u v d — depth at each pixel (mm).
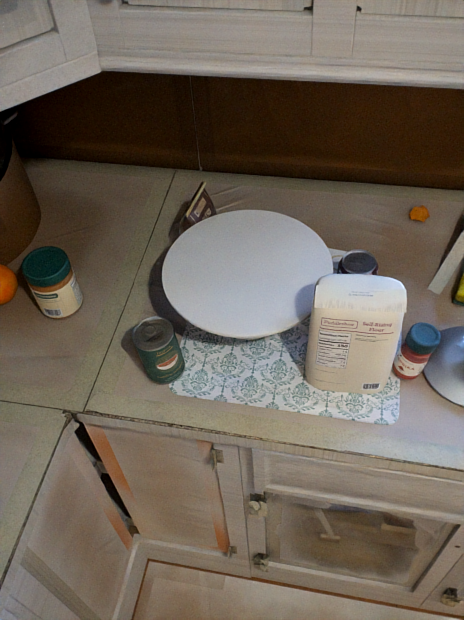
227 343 1068
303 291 970
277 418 976
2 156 1132
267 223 1070
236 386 1013
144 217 1285
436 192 1272
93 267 1207
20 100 805
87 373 1052
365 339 867
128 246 1236
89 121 1324
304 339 1063
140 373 1046
